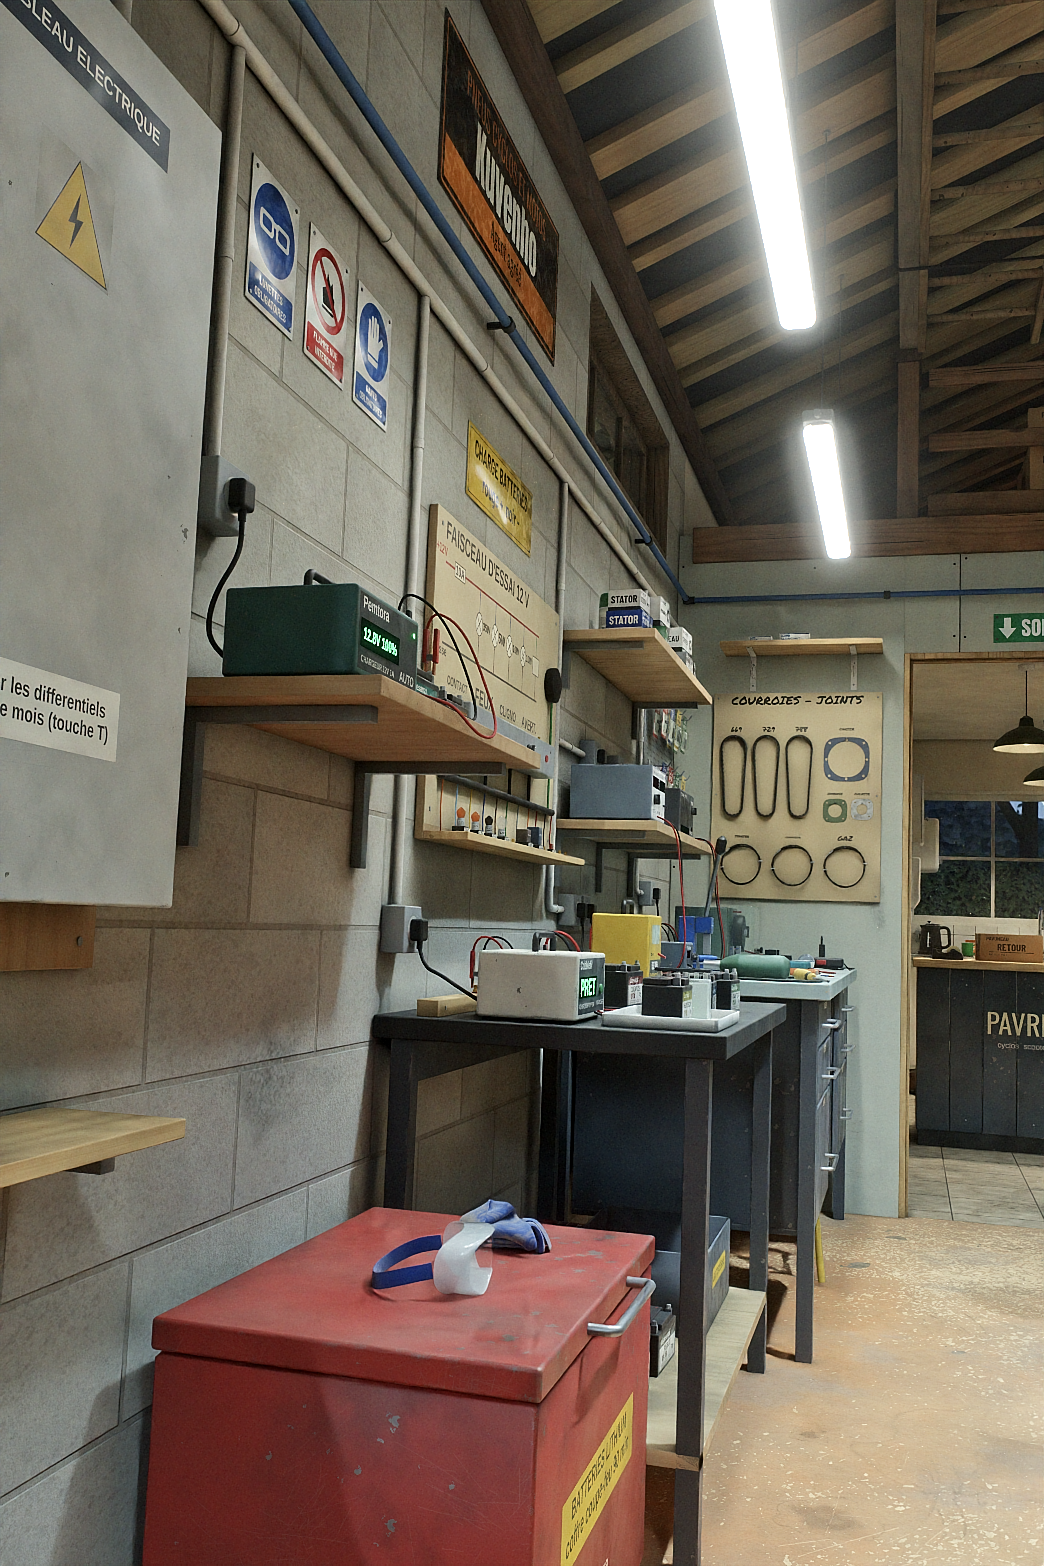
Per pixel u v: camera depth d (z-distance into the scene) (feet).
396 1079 7.684
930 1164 20.024
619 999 9.149
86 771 4.302
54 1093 4.833
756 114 7.312
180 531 4.841
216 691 5.382
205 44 5.789
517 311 10.390
